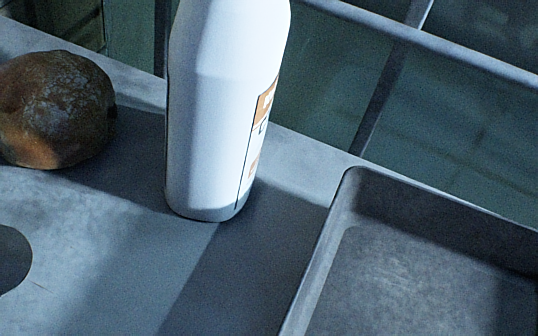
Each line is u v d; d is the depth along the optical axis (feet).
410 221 1.248
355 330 1.105
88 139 1.228
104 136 1.289
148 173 1.306
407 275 1.209
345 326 1.108
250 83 0.905
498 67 1.464
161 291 1.115
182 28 0.867
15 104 1.177
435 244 1.260
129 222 1.210
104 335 1.037
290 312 0.951
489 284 1.223
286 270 1.189
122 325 1.055
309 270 1.020
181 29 0.870
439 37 1.513
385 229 1.276
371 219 1.278
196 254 1.183
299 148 1.430
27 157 1.198
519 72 1.458
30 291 1.071
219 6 0.816
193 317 1.088
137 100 1.459
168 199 1.224
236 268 1.175
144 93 1.480
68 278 1.102
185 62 0.888
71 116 1.183
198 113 0.963
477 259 1.247
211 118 0.967
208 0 0.815
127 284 1.113
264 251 1.213
